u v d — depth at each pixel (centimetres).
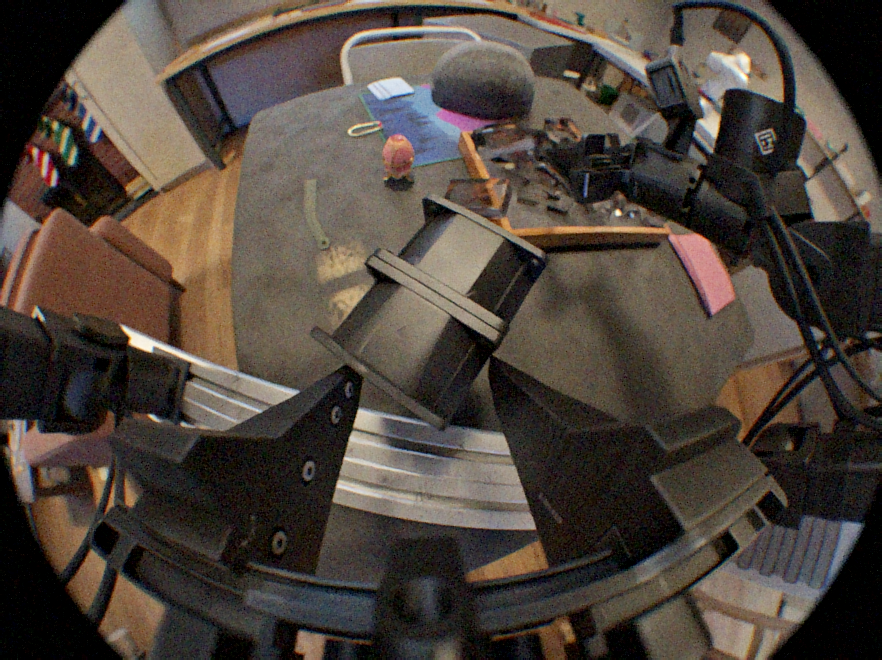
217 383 18.3
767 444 9.7
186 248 101.3
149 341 18.1
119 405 10.1
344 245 27.8
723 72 45.1
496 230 9.7
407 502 17.5
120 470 7.0
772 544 24.0
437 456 18.8
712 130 70.5
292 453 5.3
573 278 29.4
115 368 9.4
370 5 65.3
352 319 9.4
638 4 88.9
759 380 113.6
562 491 5.4
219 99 102.9
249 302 24.8
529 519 17.7
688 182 12.0
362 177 31.2
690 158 11.9
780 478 7.2
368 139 33.9
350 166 31.7
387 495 17.8
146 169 84.5
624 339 27.8
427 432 19.2
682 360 27.9
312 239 27.7
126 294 51.9
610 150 20.4
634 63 87.9
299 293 25.6
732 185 9.0
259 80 111.5
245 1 51.7
